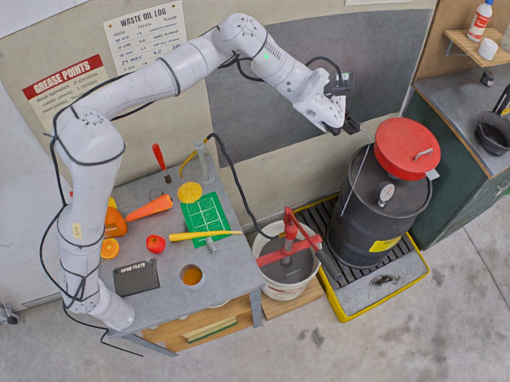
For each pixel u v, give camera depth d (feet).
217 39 1.774
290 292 4.879
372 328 5.390
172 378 4.965
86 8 2.103
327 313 5.592
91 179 1.399
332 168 5.719
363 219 4.405
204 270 3.305
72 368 4.908
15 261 4.193
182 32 2.694
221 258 3.375
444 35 3.906
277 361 5.150
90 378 4.839
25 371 4.758
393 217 4.012
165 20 2.527
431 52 4.127
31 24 1.981
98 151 1.324
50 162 3.193
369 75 4.115
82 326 5.398
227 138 4.066
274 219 6.397
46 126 2.783
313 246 3.427
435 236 5.336
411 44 3.886
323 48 3.466
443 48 4.140
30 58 2.171
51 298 5.477
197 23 2.681
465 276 5.784
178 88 1.615
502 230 6.294
